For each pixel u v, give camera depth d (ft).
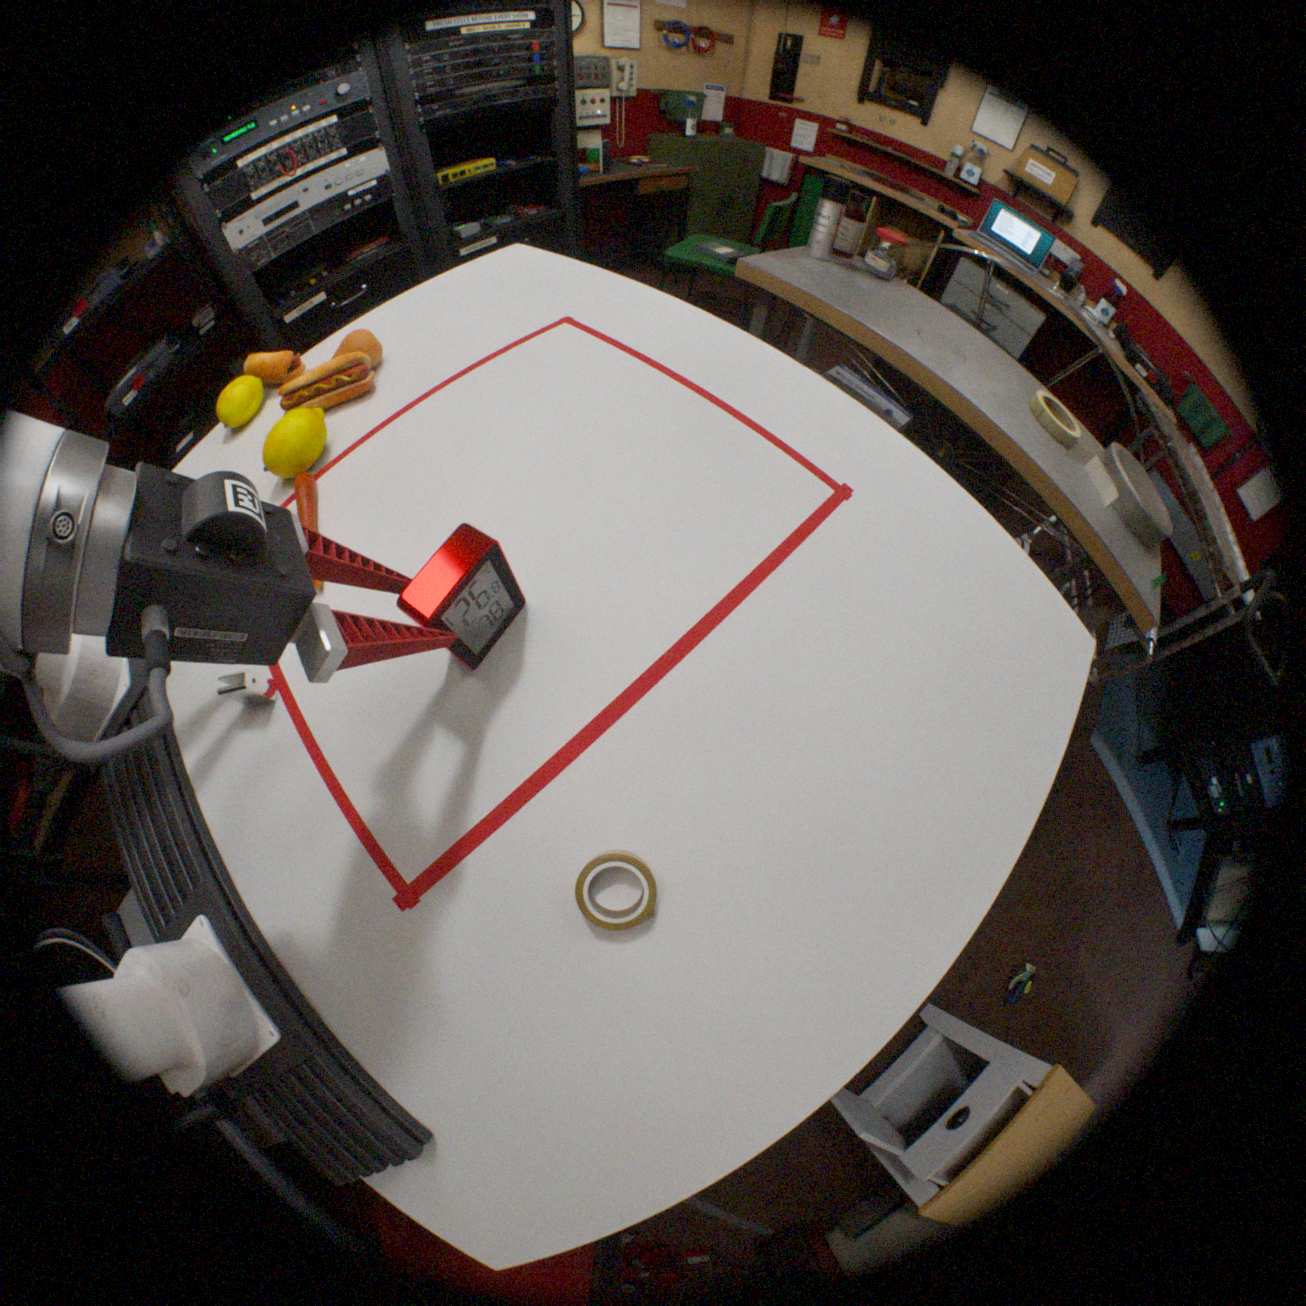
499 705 1.097
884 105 2.469
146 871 0.742
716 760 1.060
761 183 5.383
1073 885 3.116
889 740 1.075
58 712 0.621
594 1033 0.820
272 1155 1.186
